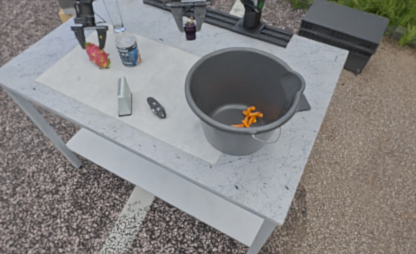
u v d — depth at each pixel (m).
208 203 1.500
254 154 0.948
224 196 0.874
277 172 0.908
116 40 1.138
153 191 1.542
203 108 0.972
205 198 1.516
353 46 2.210
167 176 1.595
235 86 1.004
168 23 1.391
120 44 1.123
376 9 2.669
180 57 1.240
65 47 1.287
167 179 1.584
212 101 1.010
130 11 1.455
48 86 1.141
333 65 1.205
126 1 1.511
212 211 1.474
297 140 0.980
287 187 0.878
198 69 0.861
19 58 1.245
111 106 1.076
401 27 2.654
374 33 2.159
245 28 1.315
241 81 0.986
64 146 1.671
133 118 1.041
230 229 1.420
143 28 1.368
